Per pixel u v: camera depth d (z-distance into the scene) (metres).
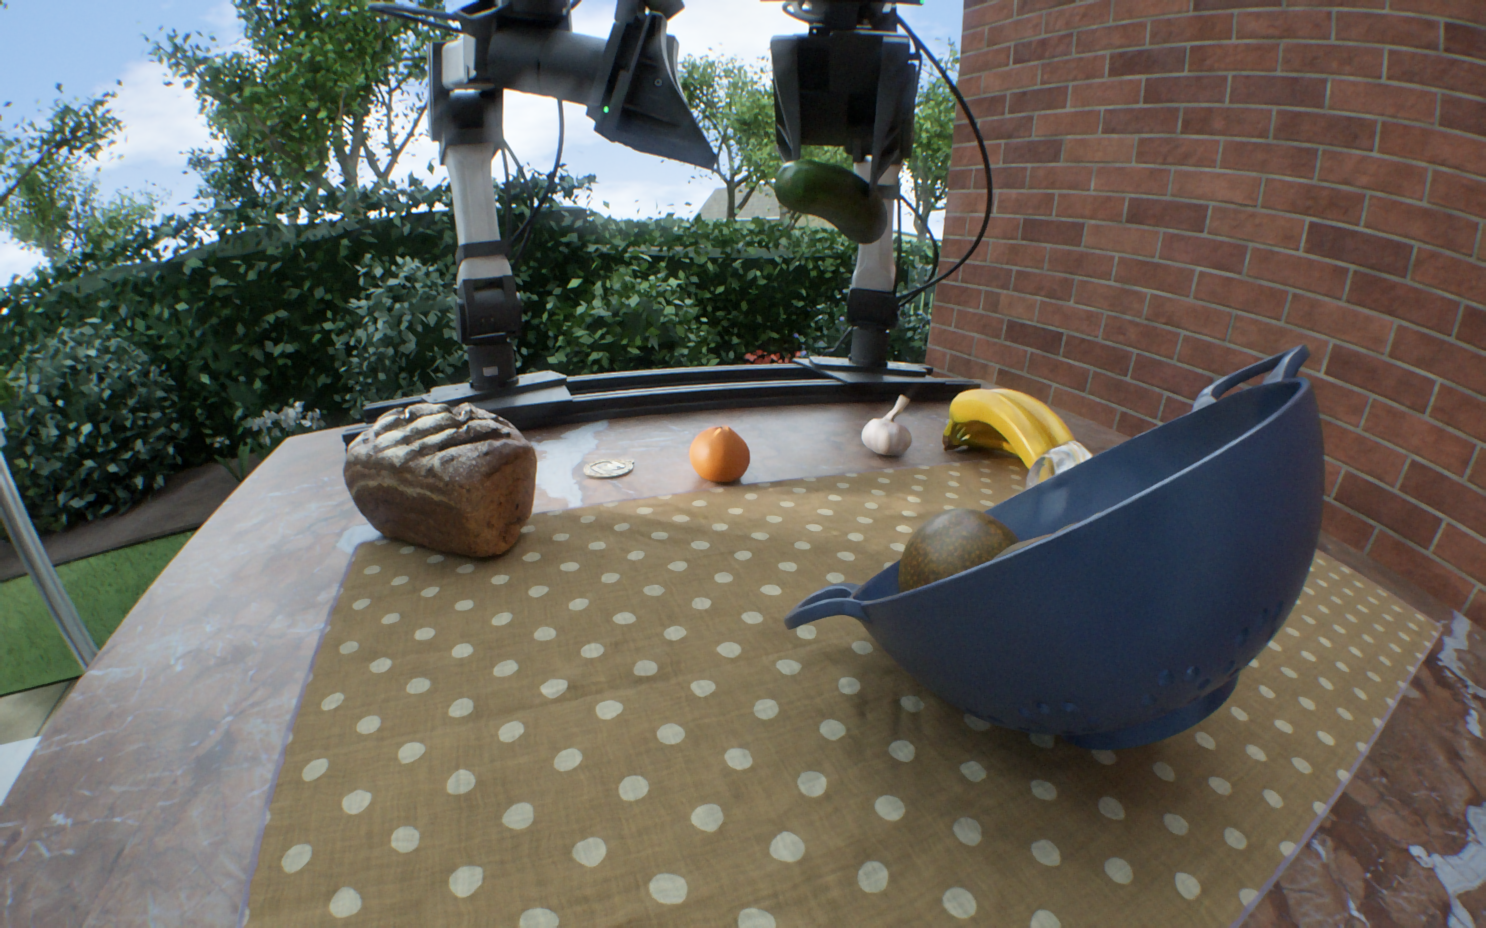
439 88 0.497
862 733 0.274
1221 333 0.941
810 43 0.326
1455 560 0.585
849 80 0.346
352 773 0.236
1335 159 0.590
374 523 0.424
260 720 0.258
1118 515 0.142
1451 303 0.493
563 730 0.269
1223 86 0.721
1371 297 0.629
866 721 0.281
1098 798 0.235
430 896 0.191
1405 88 0.406
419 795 0.230
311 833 0.206
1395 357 0.620
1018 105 1.200
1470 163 0.363
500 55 0.328
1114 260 1.126
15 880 0.147
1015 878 0.204
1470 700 0.271
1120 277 1.127
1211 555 0.138
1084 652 0.165
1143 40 0.822
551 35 0.323
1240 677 0.308
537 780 0.243
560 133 0.503
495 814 0.226
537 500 0.502
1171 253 0.987
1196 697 0.178
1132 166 0.991
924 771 0.253
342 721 0.263
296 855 0.196
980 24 1.185
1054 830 0.222
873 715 0.284
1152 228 1.007
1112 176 1.047
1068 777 0.247
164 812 0.200
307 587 0.371
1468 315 0.471
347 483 0.399
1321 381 0.769
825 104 0.370
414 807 0.224
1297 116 0.617
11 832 0.165
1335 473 0.785
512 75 0.342
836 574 0.402
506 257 0.639
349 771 0.236
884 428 0.610
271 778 0.227
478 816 0.224
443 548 0.403
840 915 0.194
